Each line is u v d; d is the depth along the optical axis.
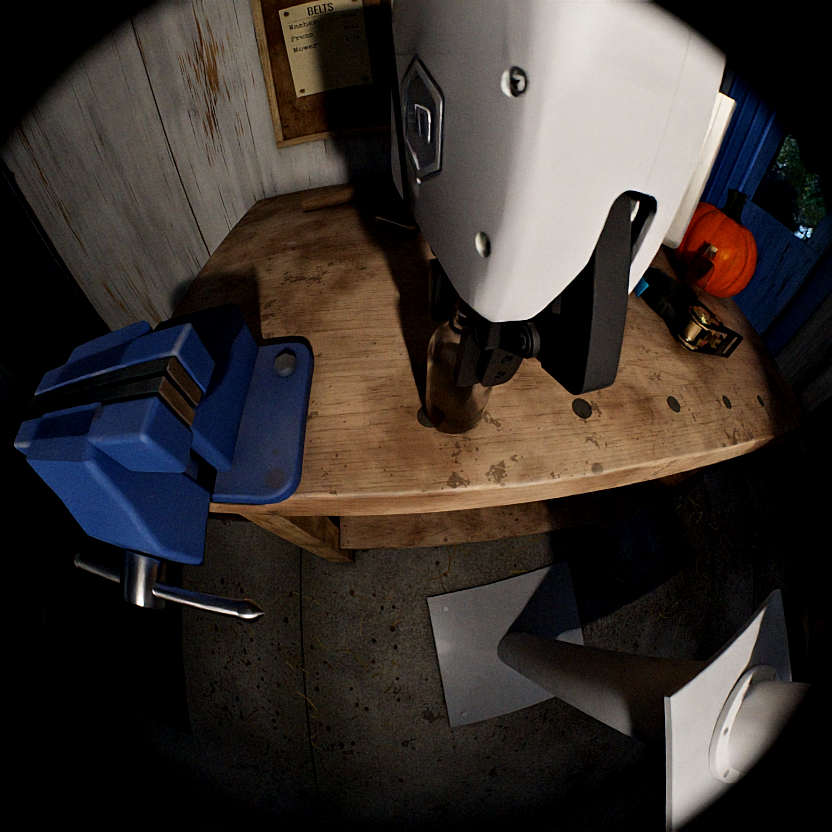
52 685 0.397
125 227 0.453
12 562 0.323
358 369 0.243
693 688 0.105
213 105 0.287
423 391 0.231
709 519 0.916
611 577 0.881
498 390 0.230
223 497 0.180
